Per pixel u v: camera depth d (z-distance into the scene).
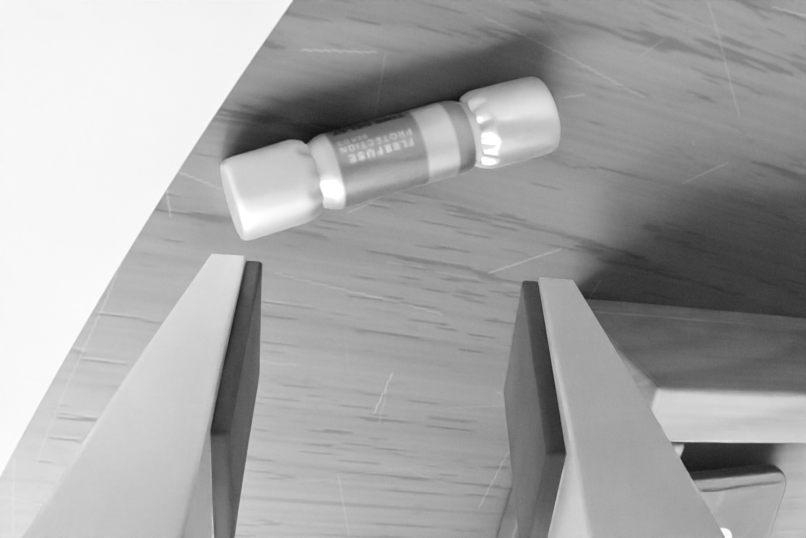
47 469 0.195
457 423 0.224
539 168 0.202
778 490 0.245
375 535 0.230
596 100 0.199
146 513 0.100
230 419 0.115
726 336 0.220
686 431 0.198
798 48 0.209
